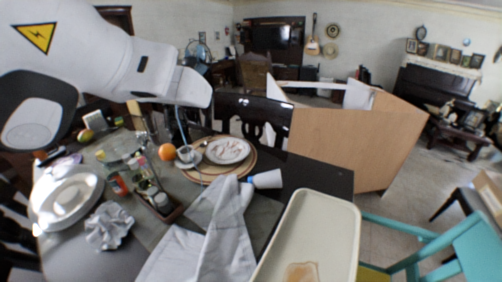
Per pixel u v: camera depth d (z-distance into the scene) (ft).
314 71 10.982
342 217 1.236
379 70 9.635
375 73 9.885
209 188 1.773
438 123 5.547
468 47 5.759
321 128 2.861
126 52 0.477
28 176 3.196
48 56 0.261
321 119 2.763
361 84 5.075
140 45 0.520
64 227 1.140
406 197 4.093
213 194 1.708
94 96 5.367
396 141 3.061
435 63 6.610
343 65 10.854
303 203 1.397
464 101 5.964
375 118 2.749
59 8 0.232
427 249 0.947
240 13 12.521
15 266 0.827
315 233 1.143
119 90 0.510
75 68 0.342
